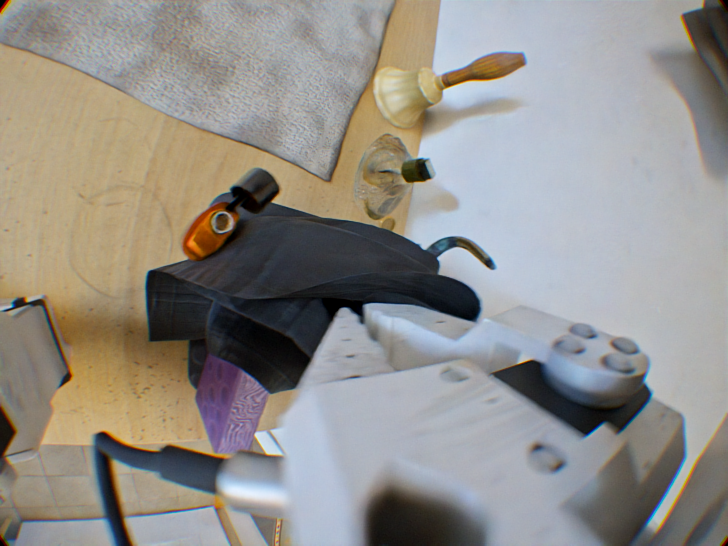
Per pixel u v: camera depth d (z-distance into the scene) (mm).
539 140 215
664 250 130
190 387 184
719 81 68
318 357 60
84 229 119
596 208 175
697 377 98
